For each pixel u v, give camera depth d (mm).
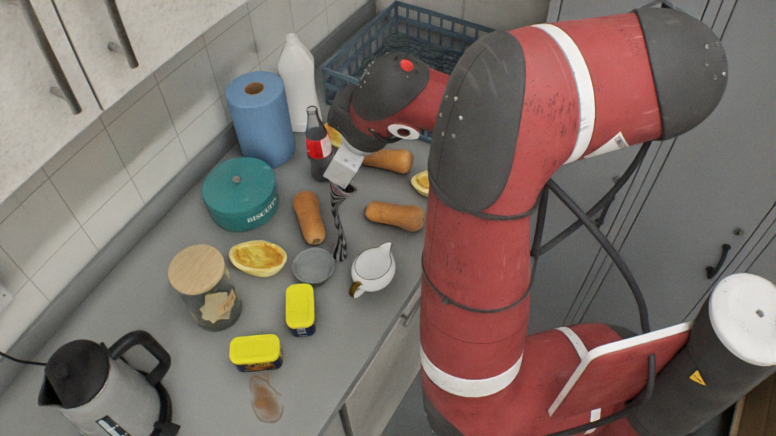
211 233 1238
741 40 815
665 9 386
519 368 554
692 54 361
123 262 1191
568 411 529
